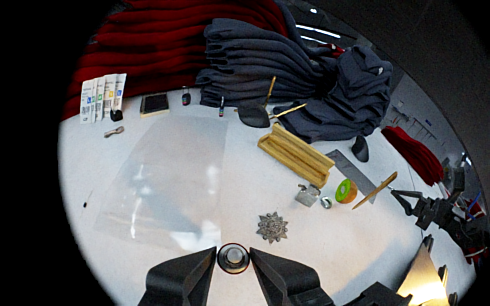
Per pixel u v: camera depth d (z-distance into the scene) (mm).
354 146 506
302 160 312
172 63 285
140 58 194
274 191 242
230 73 343
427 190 597
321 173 303
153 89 298
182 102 317
